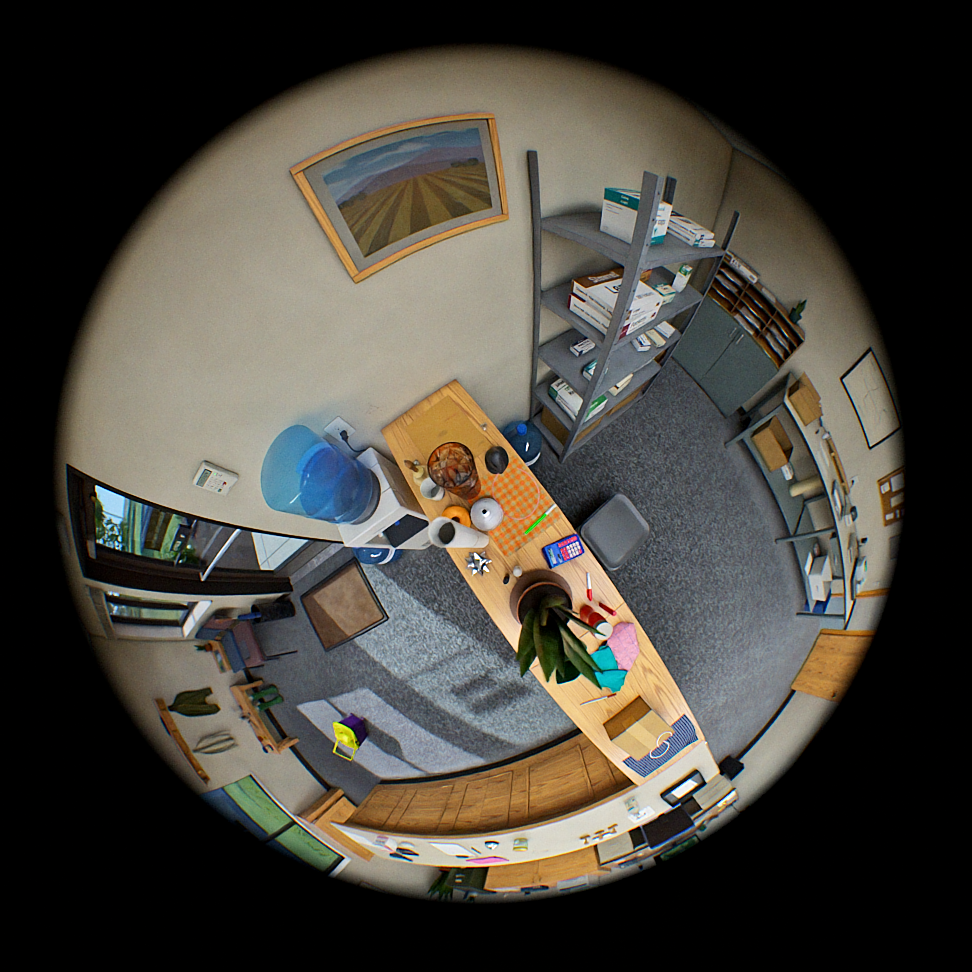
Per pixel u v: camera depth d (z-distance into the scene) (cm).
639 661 60.3
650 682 55.9
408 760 119.3
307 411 70.7
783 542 116.6
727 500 148.5
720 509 148.2
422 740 128.2
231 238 16.0
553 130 19.6
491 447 92.5
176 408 31.4
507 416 164.0
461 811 57.5
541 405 180.6
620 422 186.0
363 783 103.1
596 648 65.5
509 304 83.8
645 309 63.9
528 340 109.2
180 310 17.5
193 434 41.0
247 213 14.0
